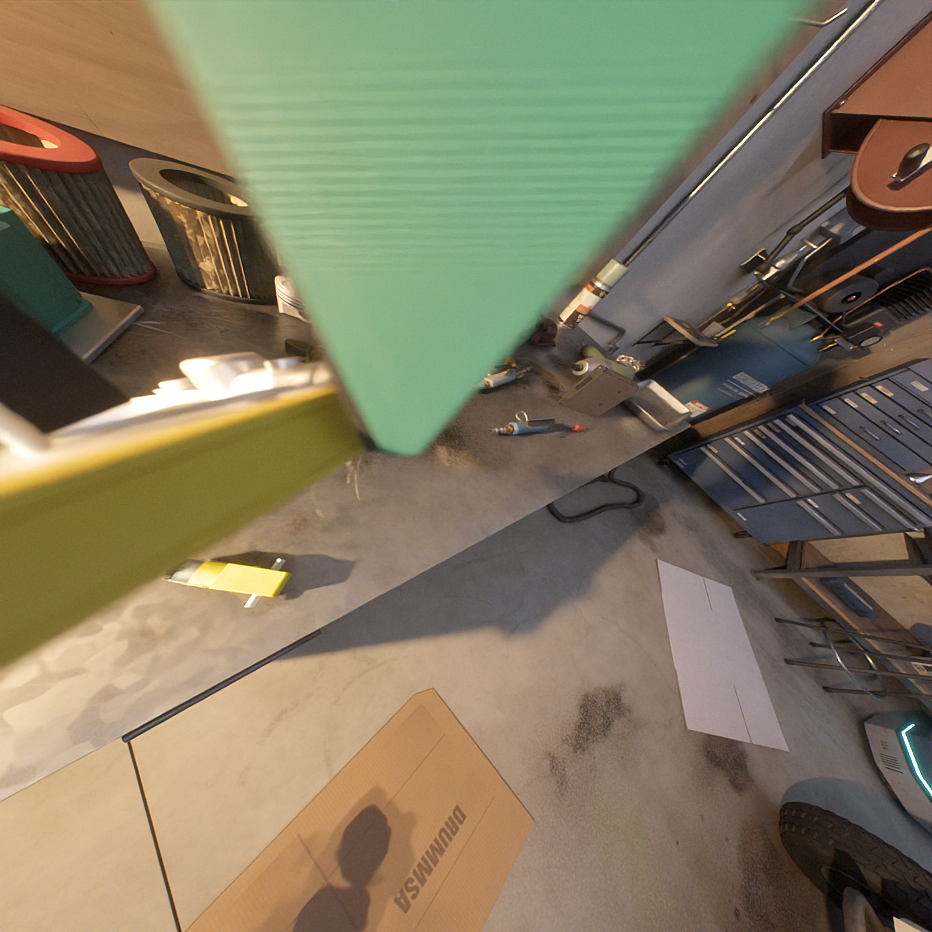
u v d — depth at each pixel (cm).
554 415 49.1
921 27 52.1
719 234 88.4
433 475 30.6
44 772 12.3
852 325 137.1
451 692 88.0
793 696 146.7
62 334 22.6
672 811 93.7
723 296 142.5
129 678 14.7
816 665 150.7
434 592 103.5
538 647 107.3
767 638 165.3
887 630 183.7
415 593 100.7
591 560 144.5
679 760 104.2
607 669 113.5
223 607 17.7
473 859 69.8
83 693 13.9
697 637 142.6
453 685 89.3
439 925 62.2
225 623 17.3
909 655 176.0
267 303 35.8
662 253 84.8
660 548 173.7
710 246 92.7
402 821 68.7
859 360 170.3
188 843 56.1
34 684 13.5
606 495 183.0
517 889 70.1
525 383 51.5
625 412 62.9
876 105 57.9
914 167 54.4
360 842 64.3
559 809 82.2
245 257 30.1
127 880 51.6
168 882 53.5
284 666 76.3
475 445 36.2
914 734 139.8
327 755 70.2
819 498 172.1
